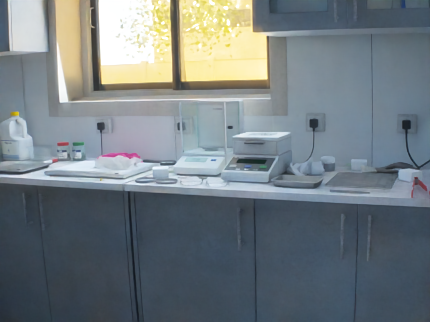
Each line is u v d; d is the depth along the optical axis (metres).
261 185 2.145
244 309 2.193
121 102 2.912
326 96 2.523
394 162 2.458
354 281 2.009
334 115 2.524
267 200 2.083
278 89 2.592
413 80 2.369
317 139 2.571
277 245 2.098
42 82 3.090
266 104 2.625
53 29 2.998
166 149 2.866
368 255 1.930
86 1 3.163
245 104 2.663
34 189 2.487
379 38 2.393
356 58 2.445
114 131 2.963
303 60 2.534
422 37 2.324
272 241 2.102
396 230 1.924
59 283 2.526
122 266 2.375
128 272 2.369
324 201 1.962
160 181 2.279
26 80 3.131
